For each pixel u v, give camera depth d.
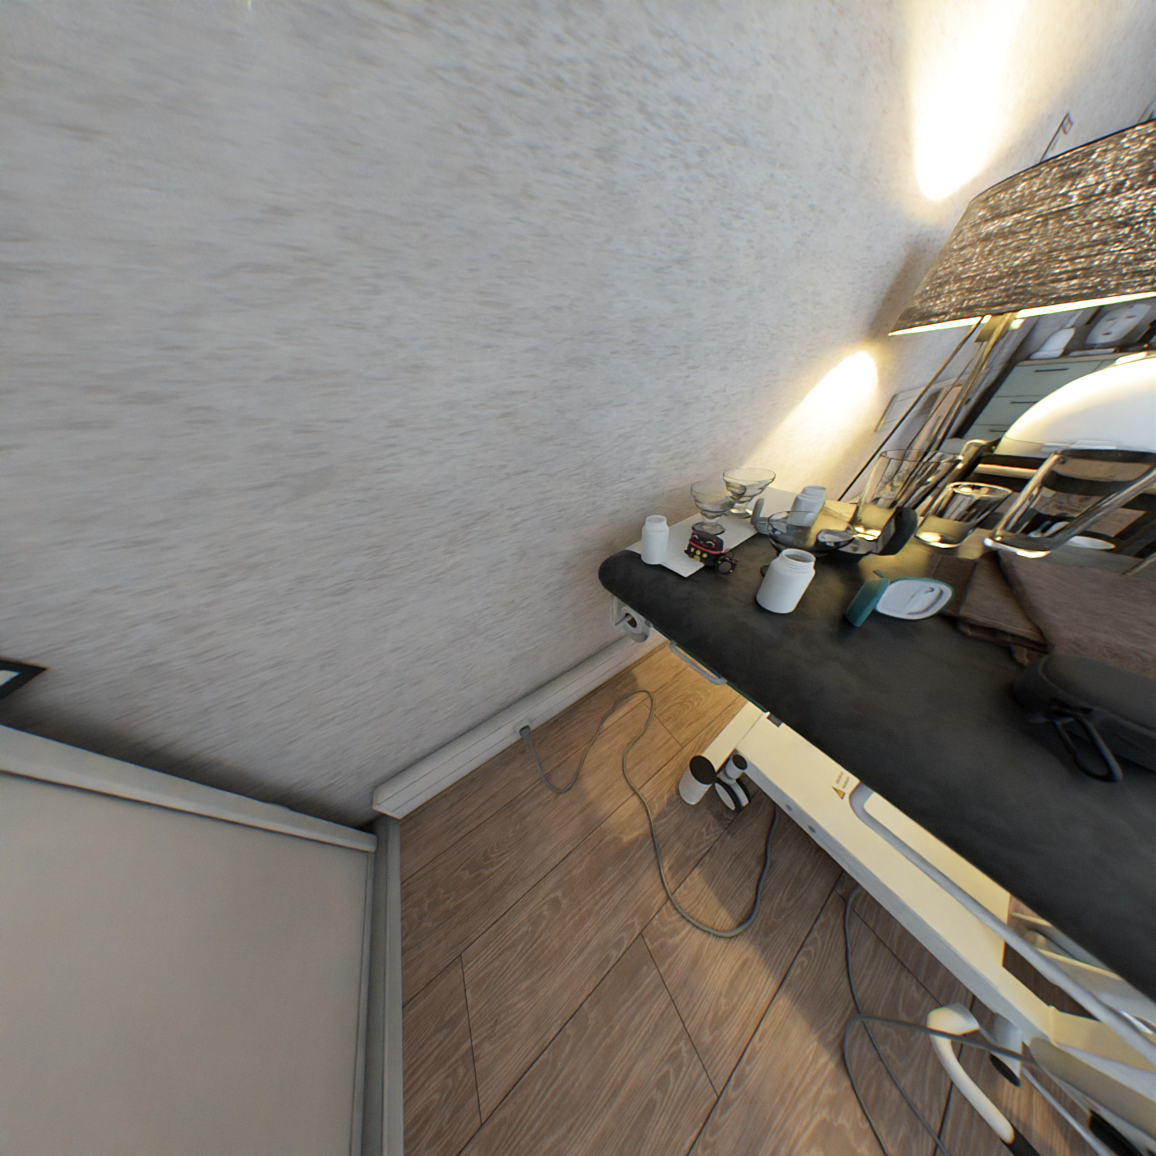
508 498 0.525
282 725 0.501
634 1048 0.472
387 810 0.710
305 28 0.227
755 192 0.497
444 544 0.501
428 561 0.500
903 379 1.329
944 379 1.699
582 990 0.522
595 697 1.014
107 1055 0.272
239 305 0.272
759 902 0.585
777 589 0.344
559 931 0.582
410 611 0.529
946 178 0.769
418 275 0.327
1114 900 0.166
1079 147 0.535
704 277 0.523
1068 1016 0.361
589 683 0.986
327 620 0.456
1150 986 0.156
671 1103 0.433
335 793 0.649
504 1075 0.464
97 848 0.317
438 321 0.355
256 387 0.302
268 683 0.454
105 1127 0.256
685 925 0.573
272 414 0.318
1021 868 0.186
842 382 1.015
